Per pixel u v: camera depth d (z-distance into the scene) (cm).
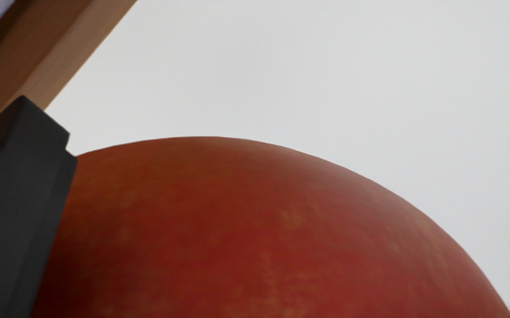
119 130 48.8
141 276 8.0
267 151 10.4
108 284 8.0
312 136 38.8
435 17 36.8
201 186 9.1
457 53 34.9
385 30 38.4
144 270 8.0
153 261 8.1
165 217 8.6
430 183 33.1
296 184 9.5
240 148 10.3
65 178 7.6
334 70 39.3
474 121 32.8
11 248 6.1
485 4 35.4
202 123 45.0
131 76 50.2
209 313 7.7
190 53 47.2
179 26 48.7
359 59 38.5
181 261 8.1
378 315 8.3
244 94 43.4
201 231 8.4
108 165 9.9
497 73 33.2
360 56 38.6
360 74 38.0
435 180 33.0
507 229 30.5
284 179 9.5
